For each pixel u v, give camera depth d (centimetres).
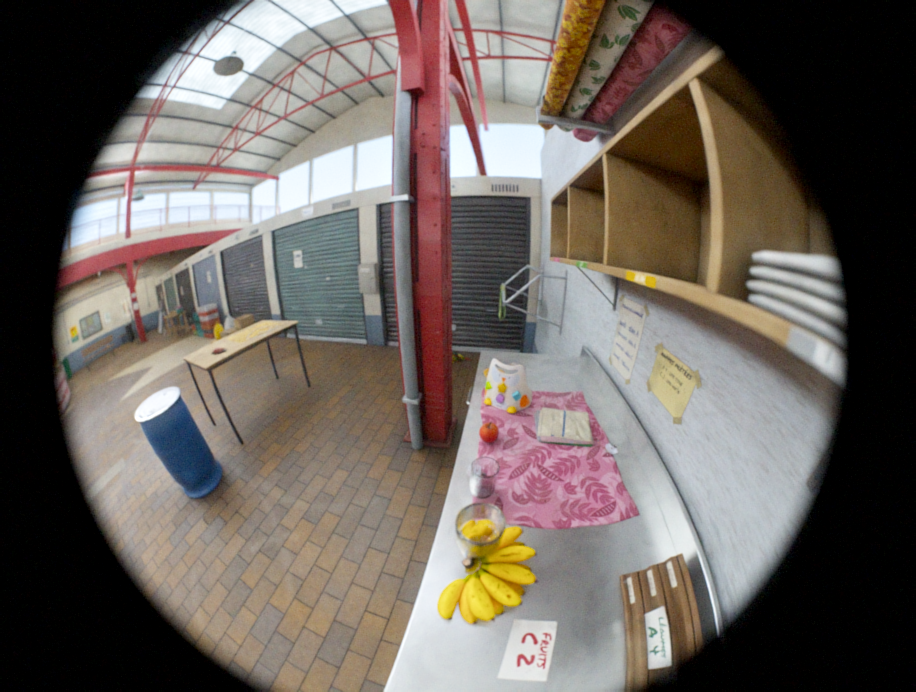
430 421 175.1
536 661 13.5
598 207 64.3
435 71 86.8
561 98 53.9
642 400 64.0
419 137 107.7
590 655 11.4
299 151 948.8
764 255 7.9
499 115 746.7
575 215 67.5
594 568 29.4
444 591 28.3
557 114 66.8
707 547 17.5
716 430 28.7
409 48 69.2
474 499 51.8
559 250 100.3
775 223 7.7
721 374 30.1
